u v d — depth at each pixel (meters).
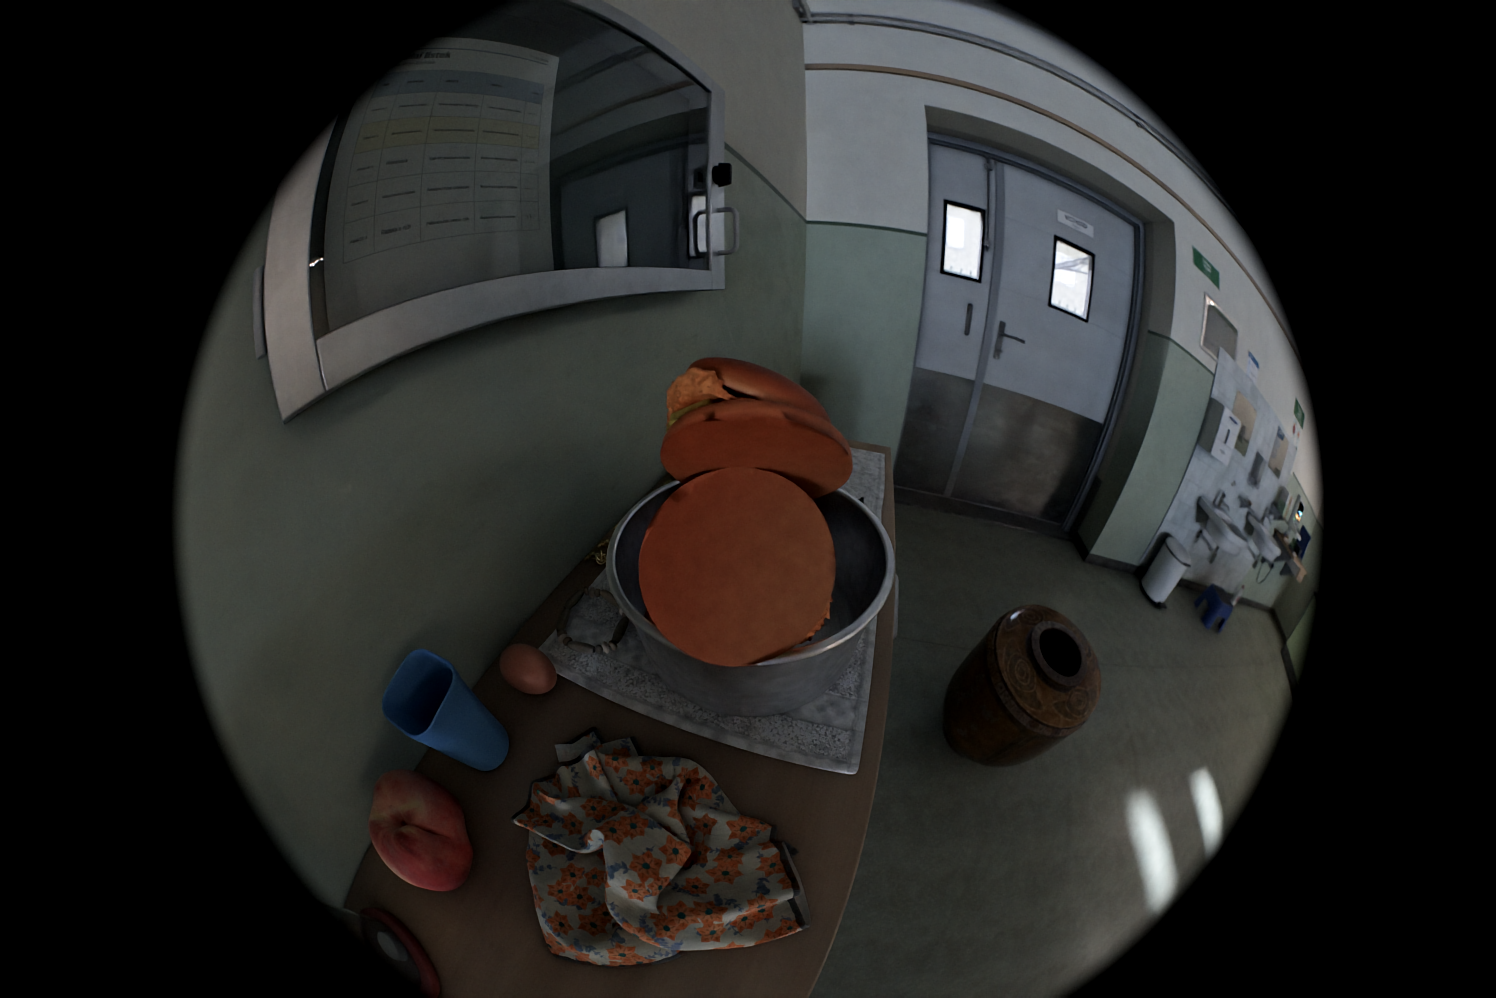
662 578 0.188
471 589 0.249
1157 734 0.553
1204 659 0.663
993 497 1.855
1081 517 1.566
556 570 0.360
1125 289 0.815
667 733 0.239
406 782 0.109
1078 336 1.135
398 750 0.152
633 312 0.385
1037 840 0.492
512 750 0.206
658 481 0.550
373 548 0.152
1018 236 0.996
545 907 0.097
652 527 0.198
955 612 1.286
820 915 0.123
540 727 0.229
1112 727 0.695
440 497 0.208
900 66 0.452
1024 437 1.583
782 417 0.149
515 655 0.238
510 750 0.206
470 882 0.100
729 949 0.102
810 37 0.430
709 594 0.181
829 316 1.338
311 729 0.072
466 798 0.160
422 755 0.176
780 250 0.882
